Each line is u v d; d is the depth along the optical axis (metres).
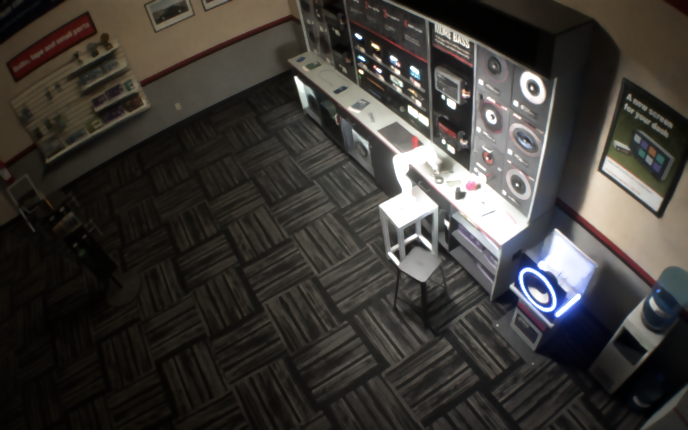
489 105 3.029
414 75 3.684
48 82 4.943
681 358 2.618
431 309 3.936
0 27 3.992
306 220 4.874
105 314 4.418
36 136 5.267
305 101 6.078
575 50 2.226
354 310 4.052
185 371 3.863
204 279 4.545
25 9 4.117
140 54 5.515
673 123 1.995
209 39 5.943
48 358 4.115
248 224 4.969
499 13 2.301
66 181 5.971
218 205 5.253
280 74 6.942
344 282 4.271
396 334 3.829
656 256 2.559
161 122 6.335
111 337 4.211
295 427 3.402
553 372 3.347
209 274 4.579
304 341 3.916
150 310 4.376
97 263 4.063
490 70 2.811
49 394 3.813
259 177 5.468
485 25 2.461
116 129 5.982
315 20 4.941
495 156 3.281
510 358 3.504
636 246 2.708
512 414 3.192
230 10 5.829
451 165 3.817
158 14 5.292
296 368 3.753
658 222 2.429
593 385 3.194
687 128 1.914
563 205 3.262
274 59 6.716
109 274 4.232
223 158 5.845
